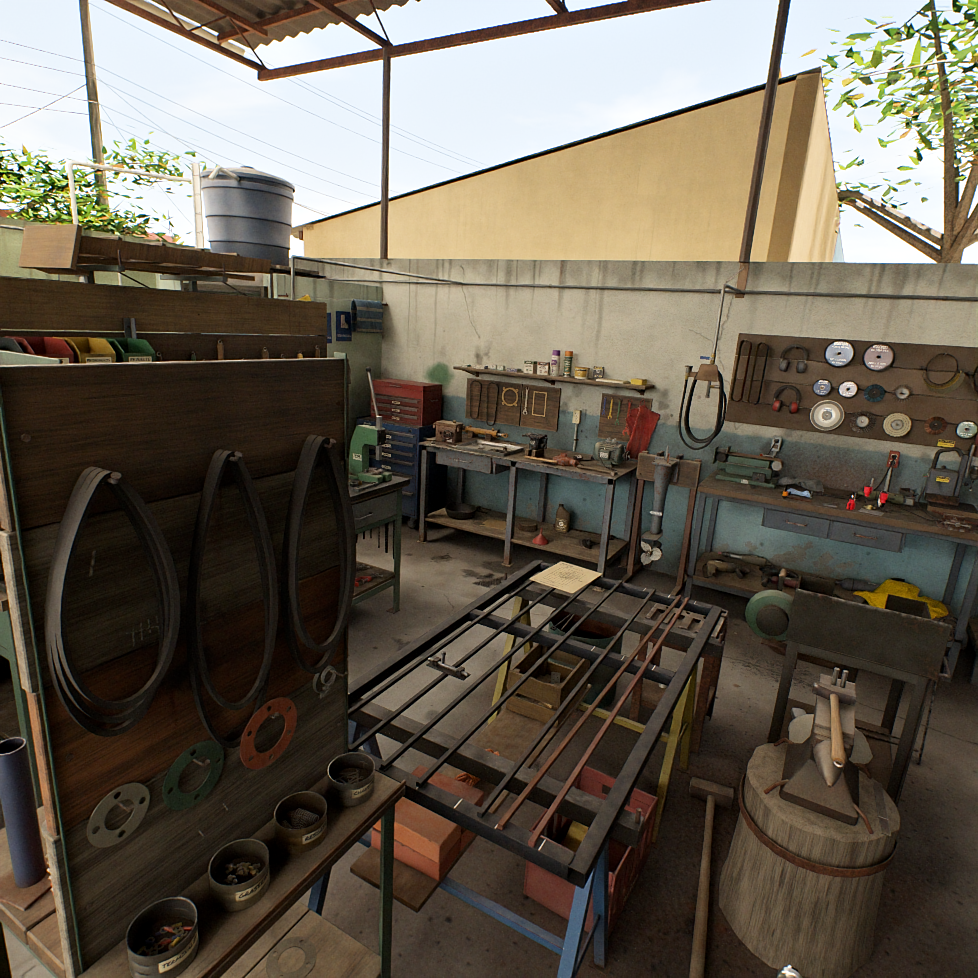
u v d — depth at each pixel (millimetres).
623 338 4760
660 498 4342
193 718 989
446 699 3128
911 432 3948
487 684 3281
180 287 5292
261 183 5243
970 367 3738
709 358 3876
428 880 1754
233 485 976
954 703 3381
